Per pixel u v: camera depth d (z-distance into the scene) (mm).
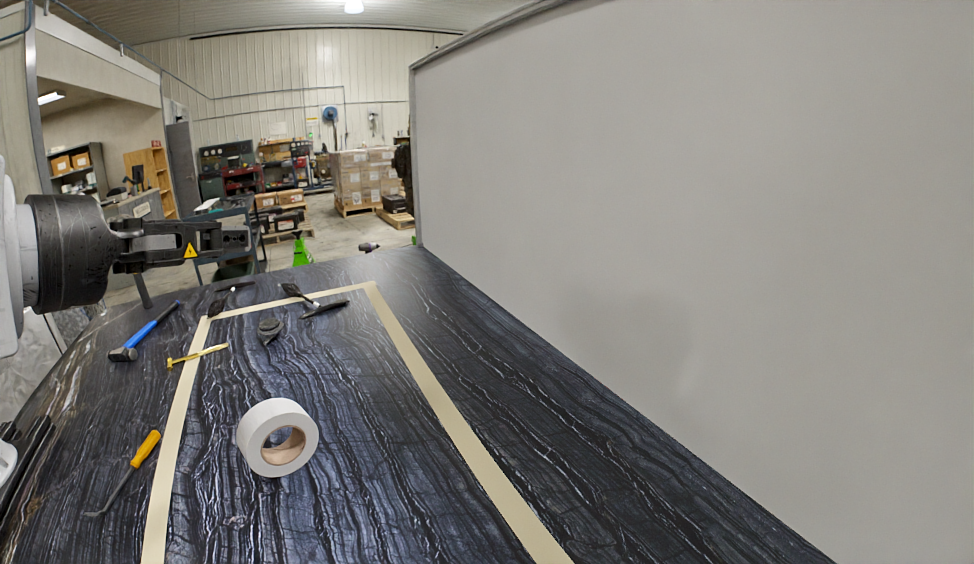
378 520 405
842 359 274
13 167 1329
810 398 311
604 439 532
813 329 304
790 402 335
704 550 331
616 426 557
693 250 441
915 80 151
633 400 593
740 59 308
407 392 651
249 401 600
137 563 269
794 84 264
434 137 1144
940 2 97
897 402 214
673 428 516
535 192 735
